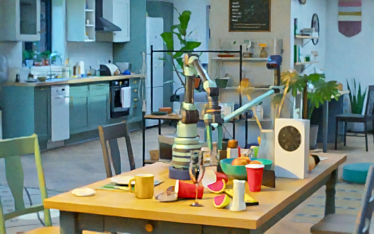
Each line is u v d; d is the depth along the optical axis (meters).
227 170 3.489
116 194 3.198
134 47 12.640
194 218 2.825
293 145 3.580
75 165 8.781
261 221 2.796
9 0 9.633
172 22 13.609
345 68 12.608
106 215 3.048
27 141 3.813
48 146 10.126
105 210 2.965
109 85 11.523
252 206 2.962
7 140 3.701
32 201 6.685
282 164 3.619
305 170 3.583
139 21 12.568
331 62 12.690
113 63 12.812
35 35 10.051
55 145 10.289
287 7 8.789
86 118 10.930
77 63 11.545
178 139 3.562
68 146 10.445
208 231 2.888
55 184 7.558
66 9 11.353
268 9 8.867
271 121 8.622
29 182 7.653
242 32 9.022
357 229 2.874
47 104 9.942
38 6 10.085
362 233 2.934
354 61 12.541
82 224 3.097
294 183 3.460
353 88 12.585
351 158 9.363
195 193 3.086
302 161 3.563
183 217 2.841
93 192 3.167
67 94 10.375
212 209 2.909
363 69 12.495
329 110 10.827
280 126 3.611
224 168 3.506
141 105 12.595
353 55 12.539
